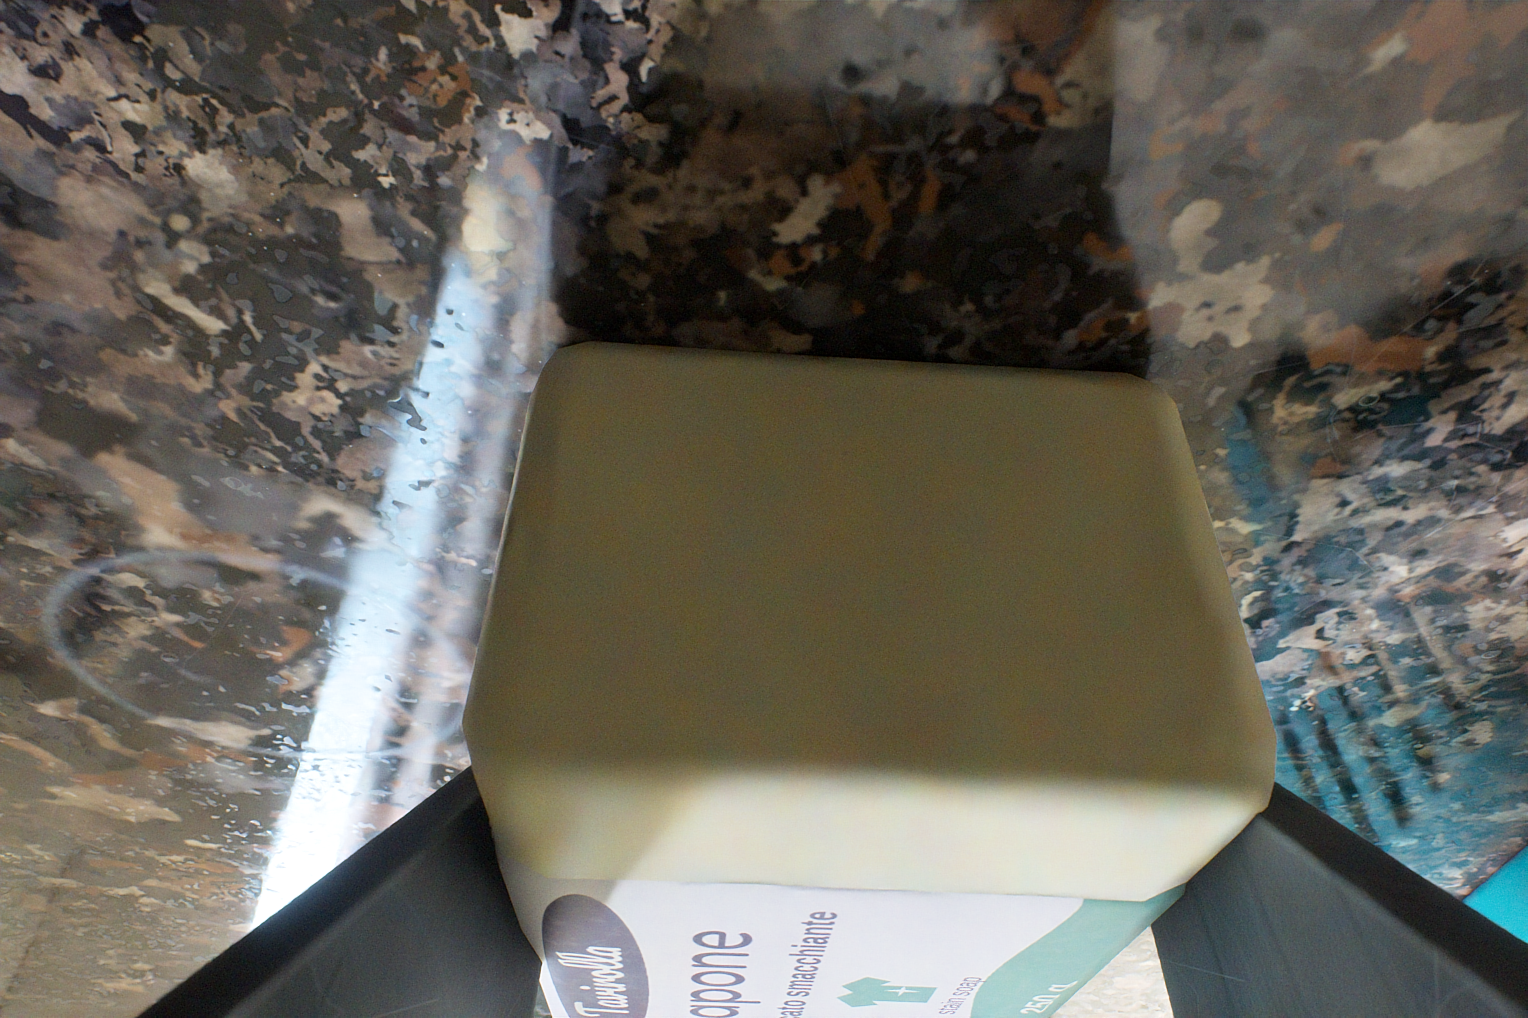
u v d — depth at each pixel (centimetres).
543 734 6.9
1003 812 7.2
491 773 7.0
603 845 7.7
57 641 13.5
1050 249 8.6
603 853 7.9
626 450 8.3
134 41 7.3
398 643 13.5
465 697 14.6
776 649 7.3
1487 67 7.4
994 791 7.1
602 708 6.9
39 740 15.7
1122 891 8.3
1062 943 9.3
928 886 8.3
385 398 10.0
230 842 18.8
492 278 8.9
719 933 9.2
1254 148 7.9
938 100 7.6
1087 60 7.3
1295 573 12.1
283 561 12.1
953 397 8.9
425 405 10.1
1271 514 11.2
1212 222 8.4
